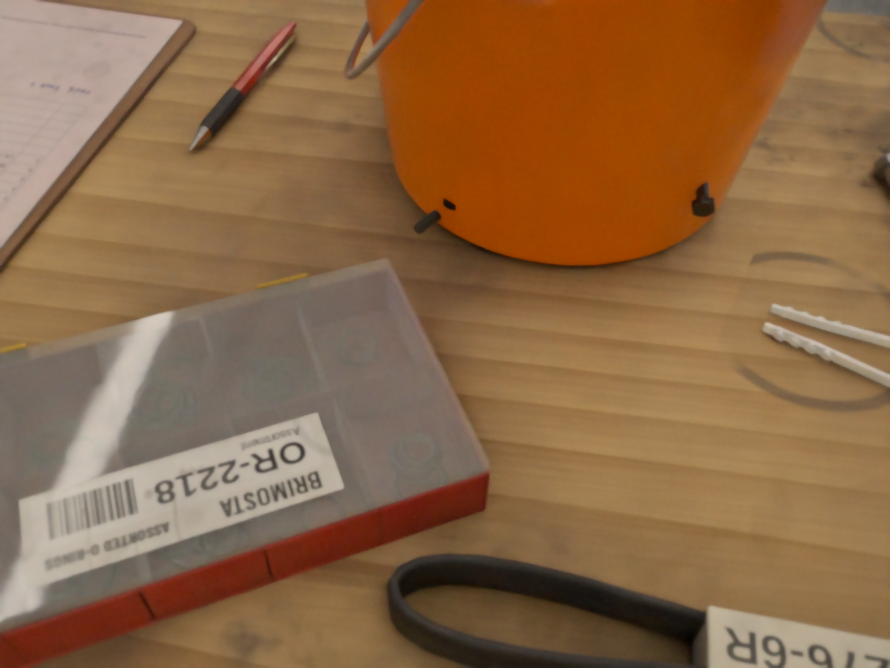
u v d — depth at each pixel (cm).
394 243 43.0
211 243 42.7
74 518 28.8
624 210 38.4
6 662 28.1
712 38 31.3
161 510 29.0
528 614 30.4
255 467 30.2
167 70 52.8
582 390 37.1
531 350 38.5
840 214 45.1
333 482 29.9
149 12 57.3
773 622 28.0
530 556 31.9
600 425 35.9
